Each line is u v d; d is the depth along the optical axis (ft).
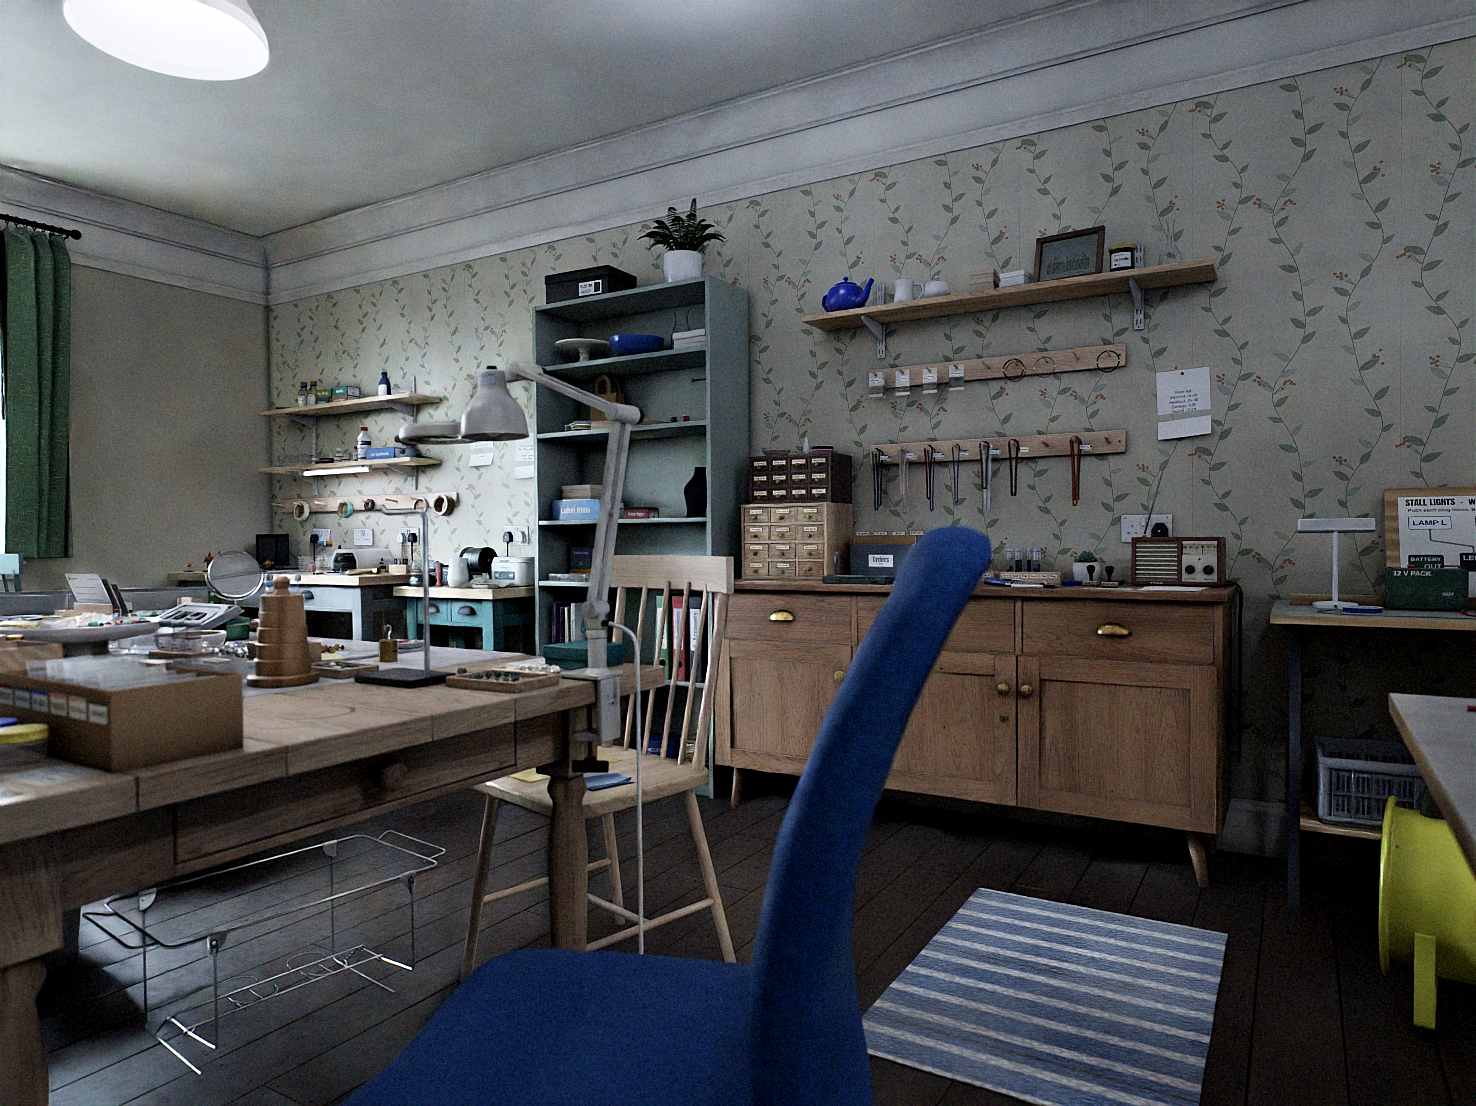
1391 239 8.419
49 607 10.027
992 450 10.108
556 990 2.915
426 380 14.981
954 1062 5.490
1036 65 9.962
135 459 15.166
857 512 11.172
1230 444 9.121
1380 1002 6.170
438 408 14.851
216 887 8.393
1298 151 8.774
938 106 10.557
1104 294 9.639
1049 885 8.305
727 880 8.488
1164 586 8.779
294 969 6.279
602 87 11.159
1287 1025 5.897
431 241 14.859
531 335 13.799
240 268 16.663
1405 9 8.327
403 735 3.409
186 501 15.870
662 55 10.428
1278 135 8.855
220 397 16.365
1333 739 8.468
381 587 13.575
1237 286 9.060
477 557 13.404
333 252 16.123
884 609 2.256
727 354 11.382
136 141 12.531
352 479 15.982
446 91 11.223
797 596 10.086
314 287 16.307
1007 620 8.928
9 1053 2.593
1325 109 8.655
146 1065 5.535
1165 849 9.224
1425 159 8.277
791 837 1.873
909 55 10.352
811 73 10.859
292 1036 5.856
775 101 11.365
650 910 7.820
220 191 14.359
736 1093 2.381
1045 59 9.886
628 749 7.163
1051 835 9.691
